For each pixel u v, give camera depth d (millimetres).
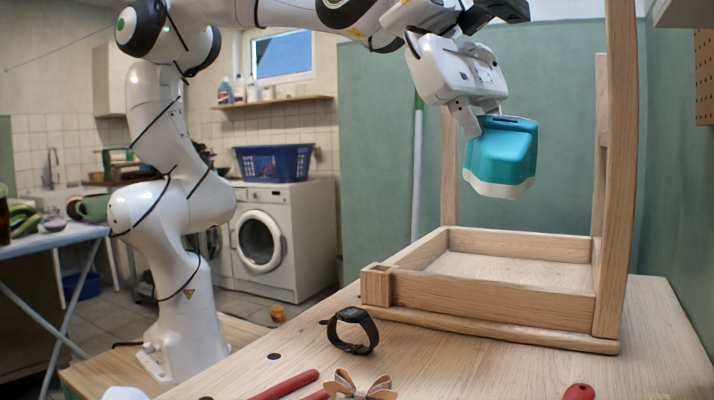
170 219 676
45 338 1603
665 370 419
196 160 735
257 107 3458
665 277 728
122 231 631
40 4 2646
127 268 3074
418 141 1340
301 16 647
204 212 730
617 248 454
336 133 3129
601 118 757
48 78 2825
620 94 425
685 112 641
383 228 1502
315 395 411
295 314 2693
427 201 1406
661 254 805
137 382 712
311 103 3192
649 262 932
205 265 751
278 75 3443
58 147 2977
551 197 1209
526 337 520
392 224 1483
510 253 853
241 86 3342
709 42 428
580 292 498
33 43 2660
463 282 567
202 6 604
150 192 657
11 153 2622
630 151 431
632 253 1114
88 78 3149
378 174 1477
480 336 554
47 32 2749
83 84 3115
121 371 745
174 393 424
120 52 3098
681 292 615
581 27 1080
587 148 1135
